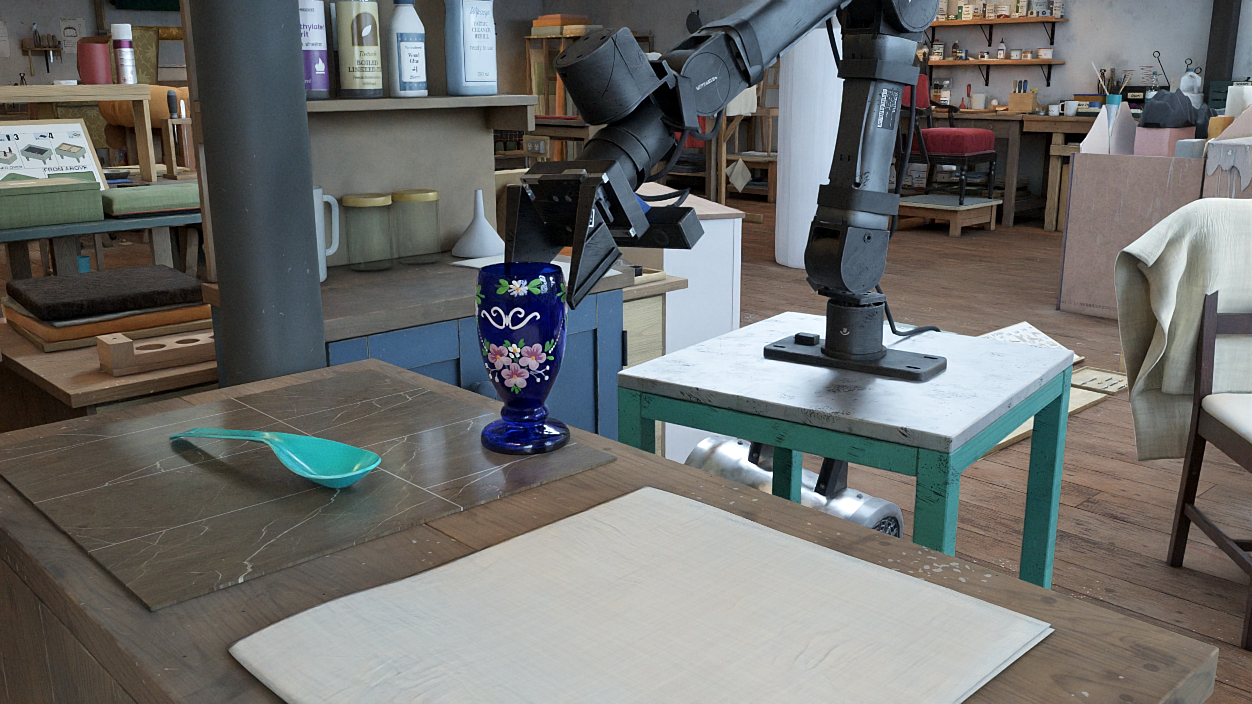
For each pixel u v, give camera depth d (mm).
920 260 7187
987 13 9015
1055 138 8253
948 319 5495
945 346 1265
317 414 1026
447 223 1954
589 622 632
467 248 1893
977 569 706
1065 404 1245
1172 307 2578
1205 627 2462
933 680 570
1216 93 7573
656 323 2475
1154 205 5236
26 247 4169
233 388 1123
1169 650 607
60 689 739
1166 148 5549
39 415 1859
